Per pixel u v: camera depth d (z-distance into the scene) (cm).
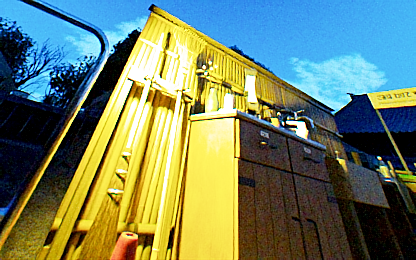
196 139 107.2
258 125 99.5
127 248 37.9
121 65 1630.6
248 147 87.3
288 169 96.0
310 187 99.4
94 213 80.7
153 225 89.6
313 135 216.6
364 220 131.3
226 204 73.8
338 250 89.7
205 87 153.3
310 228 86.0
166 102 126.1
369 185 124.6
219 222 72.4
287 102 217.6
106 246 60.7
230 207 71.9
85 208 80.0
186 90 117.1
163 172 104.5
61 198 241.6
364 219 131.5
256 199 76.5
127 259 37.0
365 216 131.8
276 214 78.8
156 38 148.3
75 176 83.2
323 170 113.6
